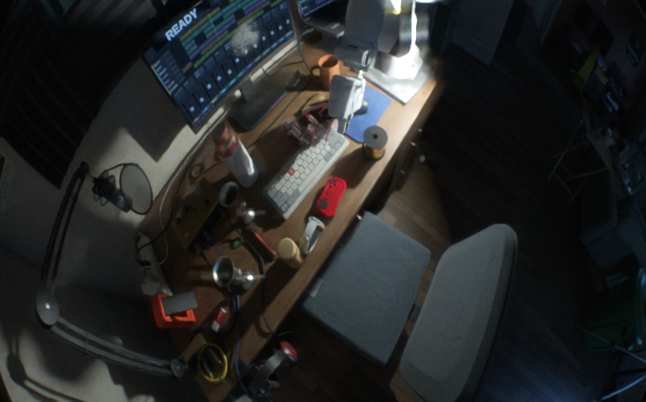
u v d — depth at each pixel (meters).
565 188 1.205
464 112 1.608
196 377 0.456
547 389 0.673
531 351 0.847
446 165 1.437
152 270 0.551
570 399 0.512
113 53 0.314
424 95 0.731
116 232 0.582
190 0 0.437
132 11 0.297
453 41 2.015
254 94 0.808
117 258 0.616
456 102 1.657
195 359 0.470
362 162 0.648
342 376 1.038
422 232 1.286
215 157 0.729
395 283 0.765
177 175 0.728
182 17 0.380
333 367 1.062
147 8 0.344
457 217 1.289
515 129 1.498
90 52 0.248
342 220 0.589
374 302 0.750
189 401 0.628
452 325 0.396
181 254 0.603
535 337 0.874
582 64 1.281
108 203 0.513
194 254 0.598
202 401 0.694
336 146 0.650
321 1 0.778
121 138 0.483
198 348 0.490
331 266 0.817
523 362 0.838
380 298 0.752
